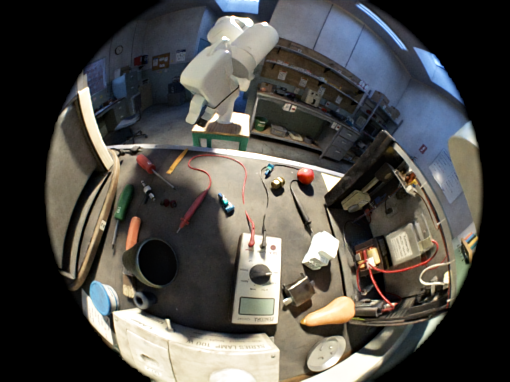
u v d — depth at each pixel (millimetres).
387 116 1739
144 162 268
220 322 146
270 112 2184
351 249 288
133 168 273
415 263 130
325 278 244
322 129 2399
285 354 115
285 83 1708
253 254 212
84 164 87
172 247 205
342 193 304
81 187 84
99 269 87
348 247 293
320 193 415
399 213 216
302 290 195
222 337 111
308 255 257
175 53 1481
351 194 293
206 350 66
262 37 118
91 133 82
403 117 1478
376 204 292
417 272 113
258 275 178
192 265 199
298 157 2215
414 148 1376
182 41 1239
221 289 188
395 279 169
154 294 134
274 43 141
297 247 280
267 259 212
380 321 97
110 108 931
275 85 1580
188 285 173
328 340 132
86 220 97
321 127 2383
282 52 1222
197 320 135
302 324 168
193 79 97
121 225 178
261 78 1630
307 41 1007
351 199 291
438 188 852
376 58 863
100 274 82
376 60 902
